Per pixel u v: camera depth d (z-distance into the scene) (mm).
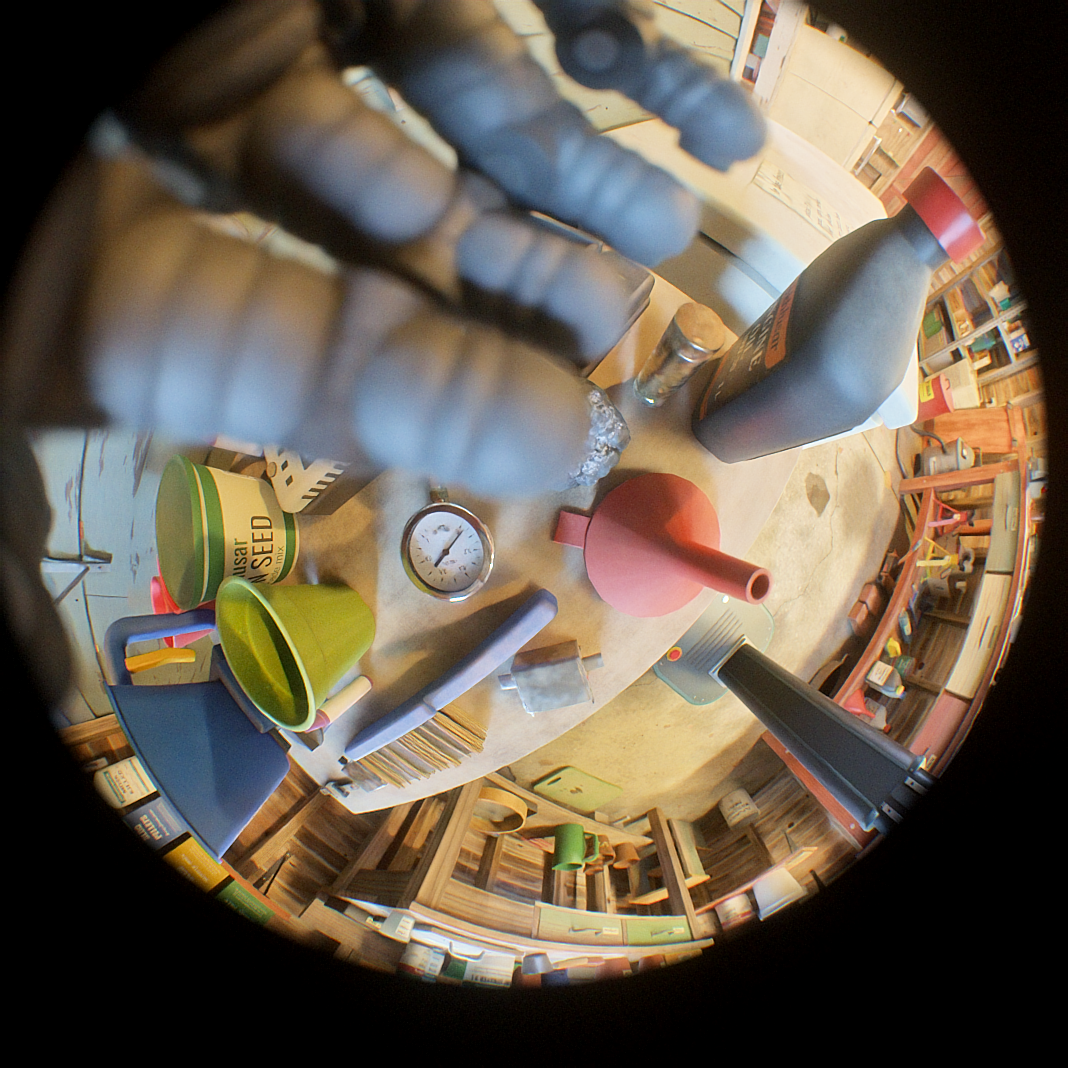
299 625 127
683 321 125
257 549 180
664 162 199
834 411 75
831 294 59
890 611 409
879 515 696
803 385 84
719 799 525
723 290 274
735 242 206
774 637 742
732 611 620
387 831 345
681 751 692
